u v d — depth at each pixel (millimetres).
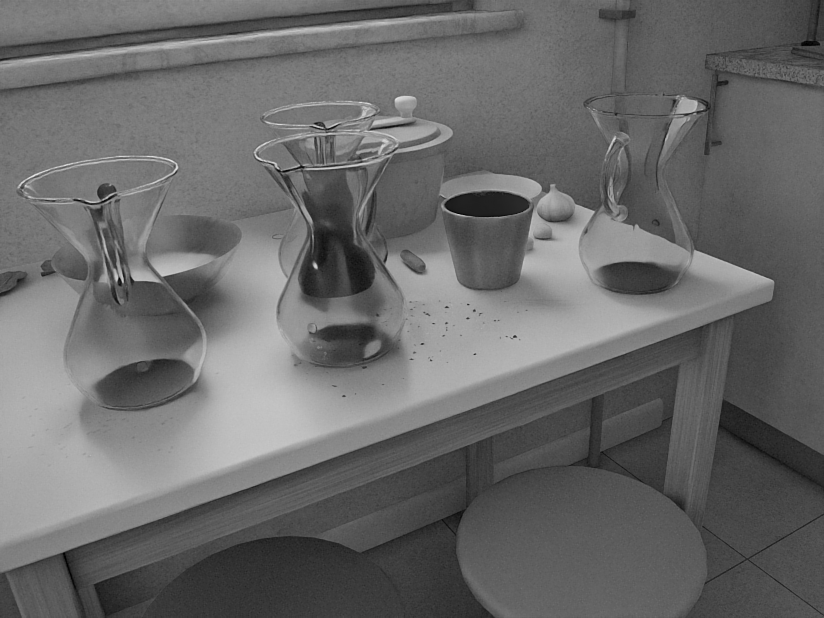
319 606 869
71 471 631
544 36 1379
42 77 981
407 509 1615
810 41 1643
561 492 1031
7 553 559
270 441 660
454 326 840
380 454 755
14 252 1073
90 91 1048
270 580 909
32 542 565
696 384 972
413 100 1112
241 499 694
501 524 980
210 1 1126
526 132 1435
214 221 994
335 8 1222
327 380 748
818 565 1490
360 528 1568
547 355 774
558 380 843
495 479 1713
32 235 1077
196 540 685
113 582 1343
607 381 885
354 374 757
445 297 909
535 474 1070
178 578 918
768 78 1505
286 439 662
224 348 818
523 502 1017
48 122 1035
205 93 1125
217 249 985
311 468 720
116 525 595
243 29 1182
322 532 1540
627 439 1900
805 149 1473
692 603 855
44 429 690
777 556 1519
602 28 1435
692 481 1029
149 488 608
